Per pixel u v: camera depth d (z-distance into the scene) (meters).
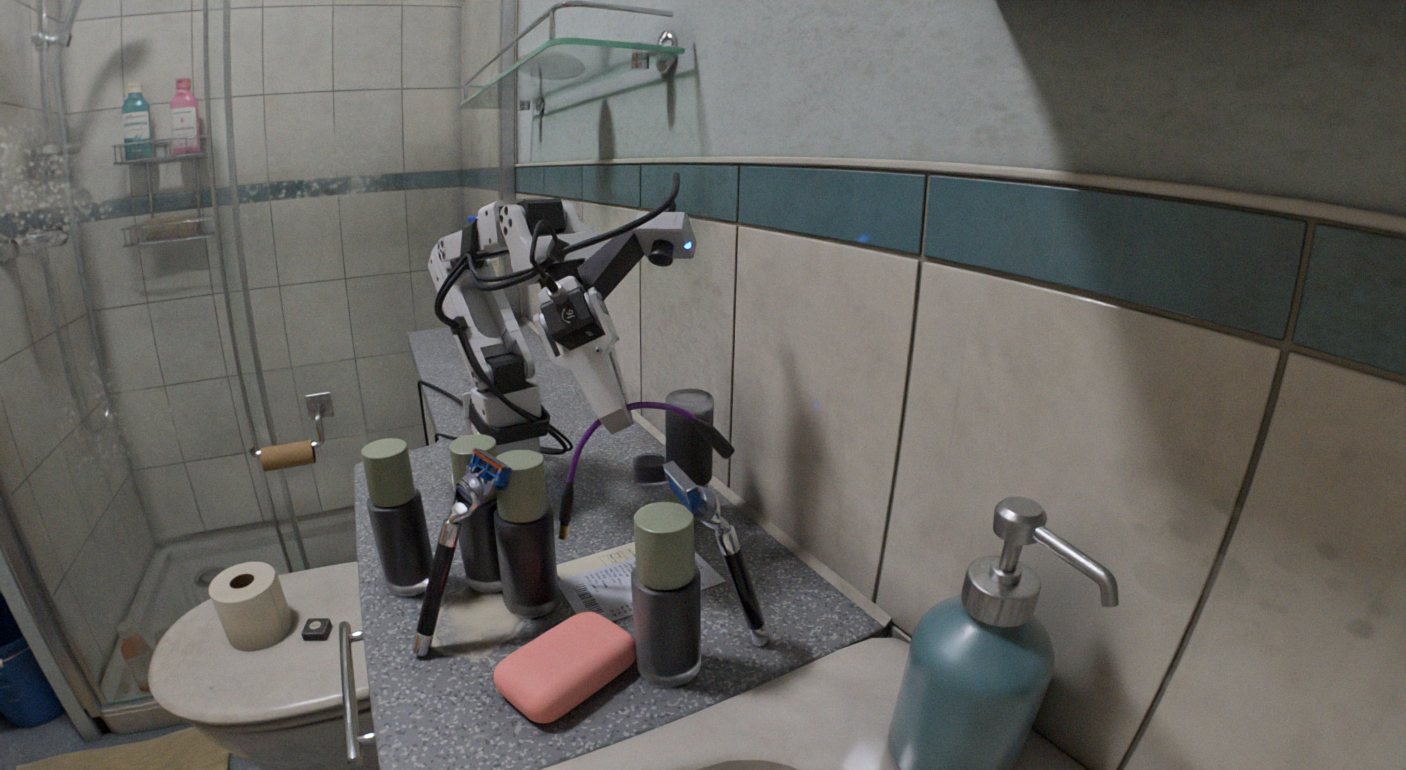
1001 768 0.260
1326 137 0.168
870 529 0.422
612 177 0.736
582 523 0.531
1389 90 0.145
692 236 0.430
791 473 0.497
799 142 0.438
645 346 0.713
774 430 0.510
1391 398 0.157
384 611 0.398
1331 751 0.172
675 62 0.577
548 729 0.317
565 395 0.828
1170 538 0.240
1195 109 0.210
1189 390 0.228
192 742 1.000
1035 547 0.306
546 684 0.322
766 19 0.447
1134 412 0.251
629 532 0.521
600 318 0.389
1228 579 0.216
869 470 0.416
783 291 0.474
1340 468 0.175
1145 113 0.229
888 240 0.373
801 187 0.437
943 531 0.363
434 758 0.287
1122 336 0.253
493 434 0.505
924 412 0.367
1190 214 0.217
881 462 0.405
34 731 0.894
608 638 0.362
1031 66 0.273
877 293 0.388
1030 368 0.299
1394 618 0.155
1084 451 0.276
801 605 0.434
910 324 0.368
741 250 0.515
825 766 0.294
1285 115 0.179
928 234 0.345
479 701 0.331
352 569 1.017
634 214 0.693
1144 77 0.226
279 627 0.814
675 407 0.417
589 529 0.523
